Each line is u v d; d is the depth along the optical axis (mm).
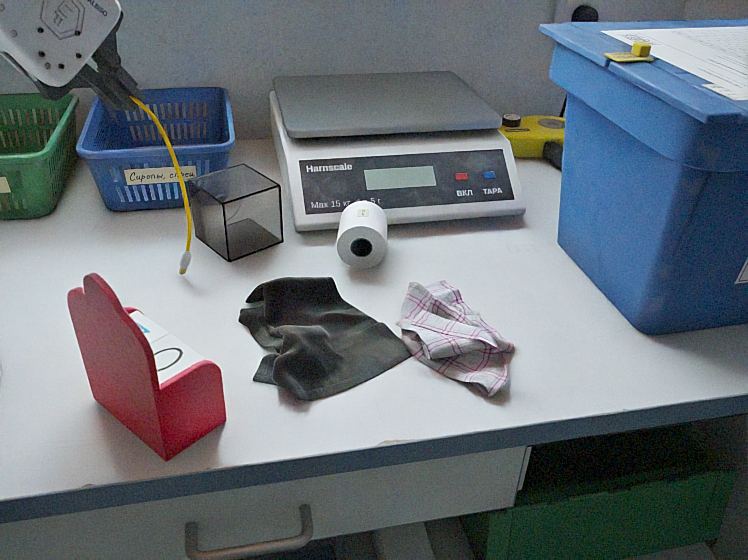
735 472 1000
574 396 593
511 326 677
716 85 544
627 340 664
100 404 567
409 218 824
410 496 599
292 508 574
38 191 811
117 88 626
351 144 855
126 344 470
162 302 693
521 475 647
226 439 538
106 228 819
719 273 629
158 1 970
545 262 784
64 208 859
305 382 588
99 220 835
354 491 579
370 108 904
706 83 550
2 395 572
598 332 673
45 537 530
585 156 712
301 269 754
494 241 821
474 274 757
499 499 631
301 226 798
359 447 536
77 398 572
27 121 1023
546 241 825
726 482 1006
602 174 684
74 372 599
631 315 677
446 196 839
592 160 699
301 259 772
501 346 632
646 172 608
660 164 585
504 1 1077
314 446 535
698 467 1007
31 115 965
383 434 548
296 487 560
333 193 817
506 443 568
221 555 532
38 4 536
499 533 936
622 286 684
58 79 567
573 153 736
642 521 999
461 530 1182
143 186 910
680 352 650
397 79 1018
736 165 523
